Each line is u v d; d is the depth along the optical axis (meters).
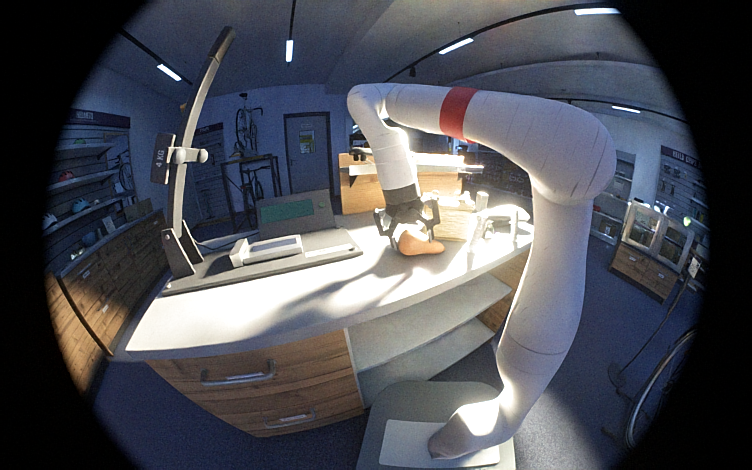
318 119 3.891
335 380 0.392
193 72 1.330
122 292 0.714
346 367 0.383
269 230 0.566
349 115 3.915
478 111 0.144
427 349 0.860
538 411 0.476
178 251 0.318
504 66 1.955
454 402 0.456
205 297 0.304
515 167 3.866
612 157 0.065
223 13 0.602
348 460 0.433
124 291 0.743
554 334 0.122
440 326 0.629
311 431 0.541
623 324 0.642
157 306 0.245
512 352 0.157
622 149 1.412
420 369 0.758
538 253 0.170
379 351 0.549
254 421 0.355
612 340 0.595
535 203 0.178
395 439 0.359
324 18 1.205
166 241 0.294
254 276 0.376
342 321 0.293
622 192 1.653
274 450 0.420
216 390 0.258
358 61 2.105
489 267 0.434
